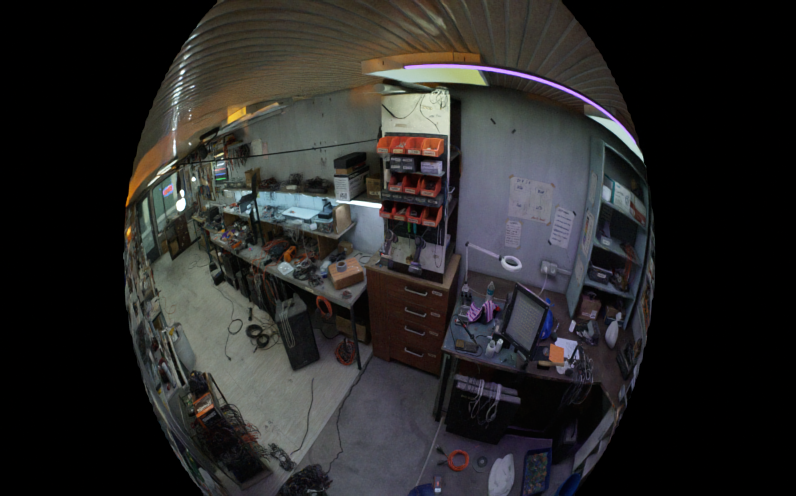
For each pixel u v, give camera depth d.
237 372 2.356
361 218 2.691
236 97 1.036
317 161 2.684
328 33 0.547
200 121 1.144
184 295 3.493
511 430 1.767
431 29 0.563
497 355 1.468
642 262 0.941
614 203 1.098
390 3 0.393
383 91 1.406
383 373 2.492
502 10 0.321
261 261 2.766
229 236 3.374
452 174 2.030
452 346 1.580
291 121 2.642
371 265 2.203
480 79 1.075
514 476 1.259
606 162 1.214
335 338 2.910
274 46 0.521
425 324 2.153
